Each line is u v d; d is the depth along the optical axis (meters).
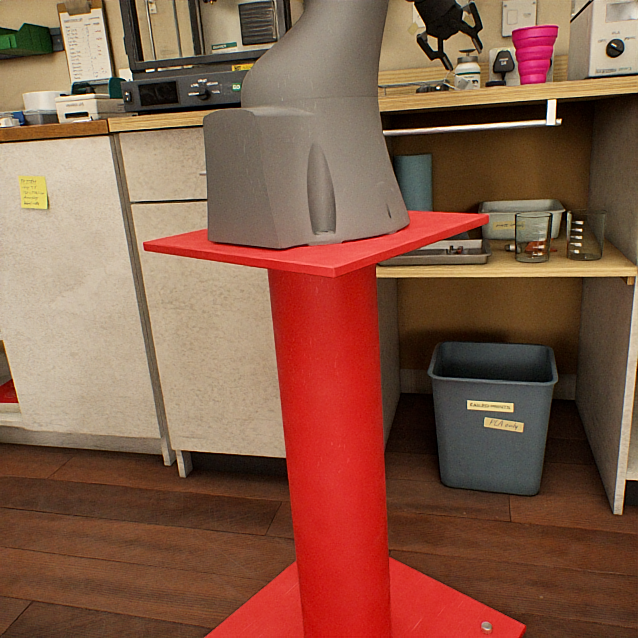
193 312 1.357
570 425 1.665
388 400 1.661
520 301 1.744
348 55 0.649
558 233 1.408
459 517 1.313
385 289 1.587
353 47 0.650
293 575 1.158
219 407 1.422
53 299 1.496
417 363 1.882
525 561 1.170
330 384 0.764
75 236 1.423
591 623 1.019
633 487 1.300
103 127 1.309
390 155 1.654
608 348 1.350
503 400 1.294
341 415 0.779
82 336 1.510
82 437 1.709
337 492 0.813
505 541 1.229
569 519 1.282
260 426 1.411
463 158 1.657
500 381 1.276
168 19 1.755
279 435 1.407
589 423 1.566
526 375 1.488
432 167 1.684
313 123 0.652
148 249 0.756
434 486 1.430
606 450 1.361
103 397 1.556
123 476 1.565
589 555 1.174
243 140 0.628
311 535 0.850
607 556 1.168
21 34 1.729
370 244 0.645
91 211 1.391
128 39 1.275
